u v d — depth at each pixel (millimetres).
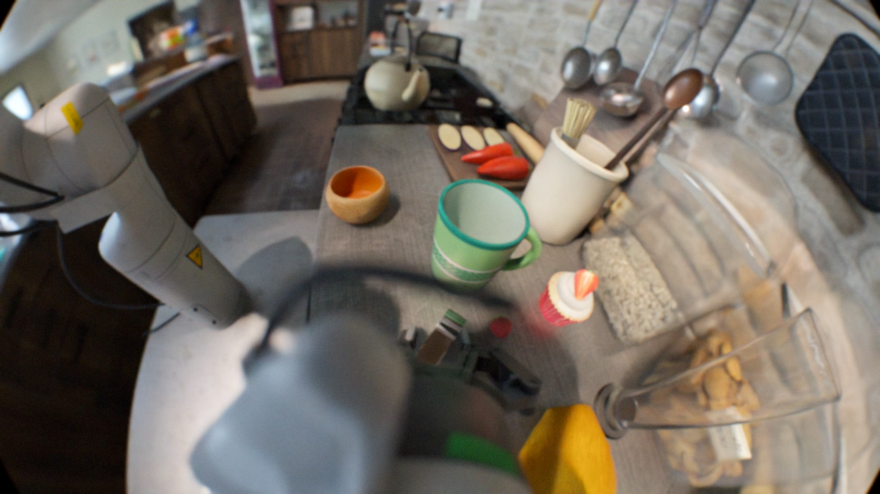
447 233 196
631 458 159
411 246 304
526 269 312
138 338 546
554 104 496
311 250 356
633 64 318
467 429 61
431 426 60
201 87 987
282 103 2634
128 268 104
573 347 247
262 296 289
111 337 392
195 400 172
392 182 380
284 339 261
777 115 106
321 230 295
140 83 813
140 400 133
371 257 283
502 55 768
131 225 95
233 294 247
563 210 295
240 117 1604
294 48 2740
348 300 243
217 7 1793
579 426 169
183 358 197
